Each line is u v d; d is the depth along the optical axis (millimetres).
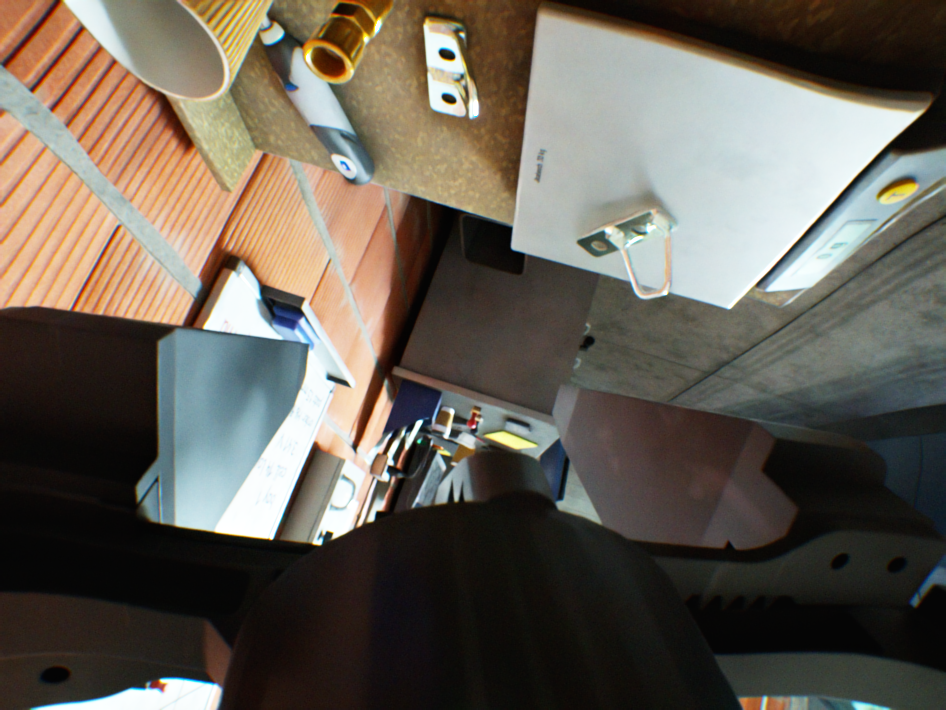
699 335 2408
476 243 1834
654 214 402
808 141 300
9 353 67
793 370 2417
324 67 329
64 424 71
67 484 66
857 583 79
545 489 57
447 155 492
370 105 462
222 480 102
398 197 1320
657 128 335
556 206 441
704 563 73
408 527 52
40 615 59
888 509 80
